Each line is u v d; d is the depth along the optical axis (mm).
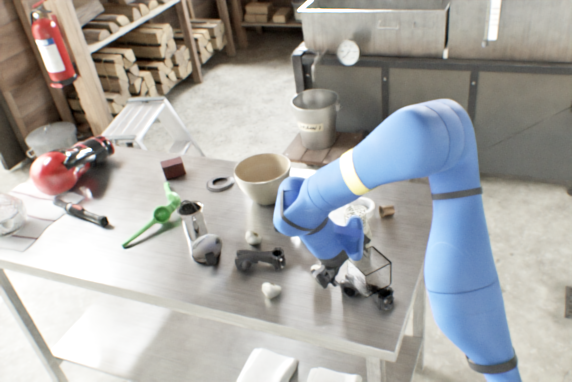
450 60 2811
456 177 716
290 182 942
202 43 4777
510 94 2789
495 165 3051
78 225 1798
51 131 3633
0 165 4027
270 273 1508
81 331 2297
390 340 1279
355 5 3100
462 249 694
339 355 2047
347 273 1414
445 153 665
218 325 2235
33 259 1680
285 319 1367
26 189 2015
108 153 2078
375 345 1273
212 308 1427
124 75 3970
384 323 1322
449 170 722
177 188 1912
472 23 2677
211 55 5070
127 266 1603
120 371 2105
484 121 2924
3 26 3508
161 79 4309
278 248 1528
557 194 3023
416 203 1688
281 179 1685
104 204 1882
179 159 1970
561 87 2677
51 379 2391
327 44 3024
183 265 1578
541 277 2546
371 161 721
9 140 3860
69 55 3502
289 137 3888
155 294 1494
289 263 1532
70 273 1607
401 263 1482
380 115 3134
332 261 1091
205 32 4834
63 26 3382
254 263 1549
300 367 2023
